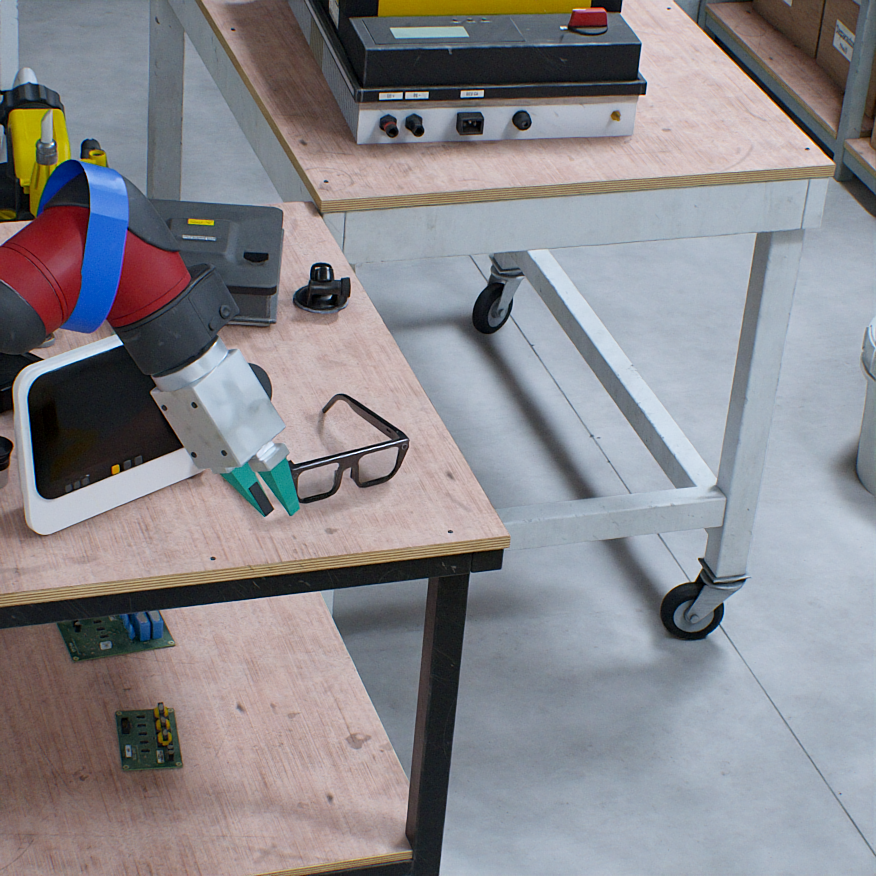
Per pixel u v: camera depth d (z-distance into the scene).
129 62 5.503
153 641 3.104
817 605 3.931
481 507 2.618
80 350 2.465
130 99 5.338
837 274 4.908
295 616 3.179
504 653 3.757
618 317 4.685
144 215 2.159
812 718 3.681
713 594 3.768
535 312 4.675
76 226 2.125
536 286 4.376
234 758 2.929
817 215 3.412
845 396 4.500
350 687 3.062
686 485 3.824
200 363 2.199
